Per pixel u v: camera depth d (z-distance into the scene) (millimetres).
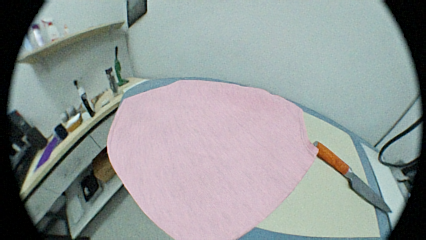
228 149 153
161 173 120
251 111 219
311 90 277
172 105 238
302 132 176
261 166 130
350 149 124
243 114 217
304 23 159
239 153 148
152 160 133
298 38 206
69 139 207
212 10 277
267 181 113
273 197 96
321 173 107
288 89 333
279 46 262
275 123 197
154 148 150
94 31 279
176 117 207
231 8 245
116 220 435
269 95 207
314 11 110
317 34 155
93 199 364
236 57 372
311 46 194
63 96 276
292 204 86
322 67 207
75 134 240
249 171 126
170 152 146
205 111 223
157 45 525
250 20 251
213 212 88
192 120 201
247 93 213
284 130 181
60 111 270
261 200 95
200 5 275
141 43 582
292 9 149
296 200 89
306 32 175
